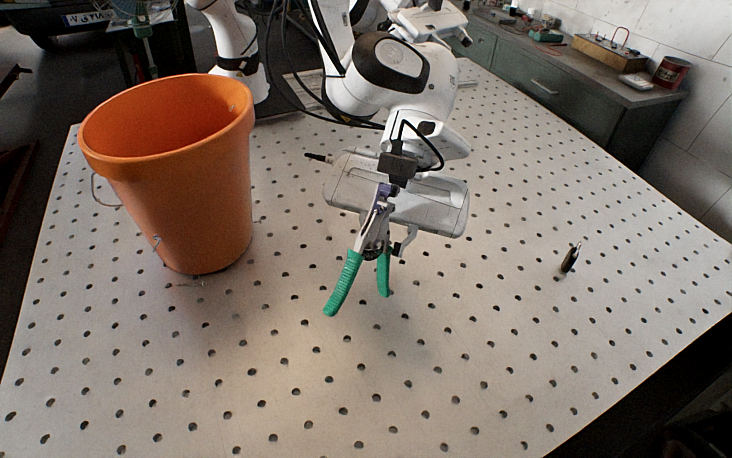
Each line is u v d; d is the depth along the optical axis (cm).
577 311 61.5
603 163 96.4
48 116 265.2
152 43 255.2
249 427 46.3
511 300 63.0
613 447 115.2
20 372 48.1
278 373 52.2
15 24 320.4
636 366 53.8
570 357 55.2
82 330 54.0
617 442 116.4
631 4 135.6
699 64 121.0
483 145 97.8
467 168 89.8
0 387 46.5
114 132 54.8
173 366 51.5
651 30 132.0
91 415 44.9
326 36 49.4
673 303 63.0
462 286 64.9
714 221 130.1
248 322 57.9
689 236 76.8
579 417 48.2
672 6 123.3
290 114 104.1
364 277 65.4
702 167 129.4
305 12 42.0
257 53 96.3
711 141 124.3
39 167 215.9
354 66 47.9
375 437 46.4
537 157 95.6
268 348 55.0
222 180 51.7
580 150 100.2
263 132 97.2
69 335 53.1
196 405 47.7
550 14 172.8
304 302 61.2
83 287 59.9
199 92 61.1
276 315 59.1
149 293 60.3
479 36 167.4
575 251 65.3
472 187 84.6
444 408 49.5
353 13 74.5
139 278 62.3
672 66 119.0
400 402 50.1
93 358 50.9
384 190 46.2
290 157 89.5
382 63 46.9
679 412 94.5
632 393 129.4
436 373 54.5
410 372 53.4
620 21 141.9
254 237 70.8
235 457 43.4
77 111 271.0
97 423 44.3
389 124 52.2
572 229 76.4
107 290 59.9
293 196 79.5
